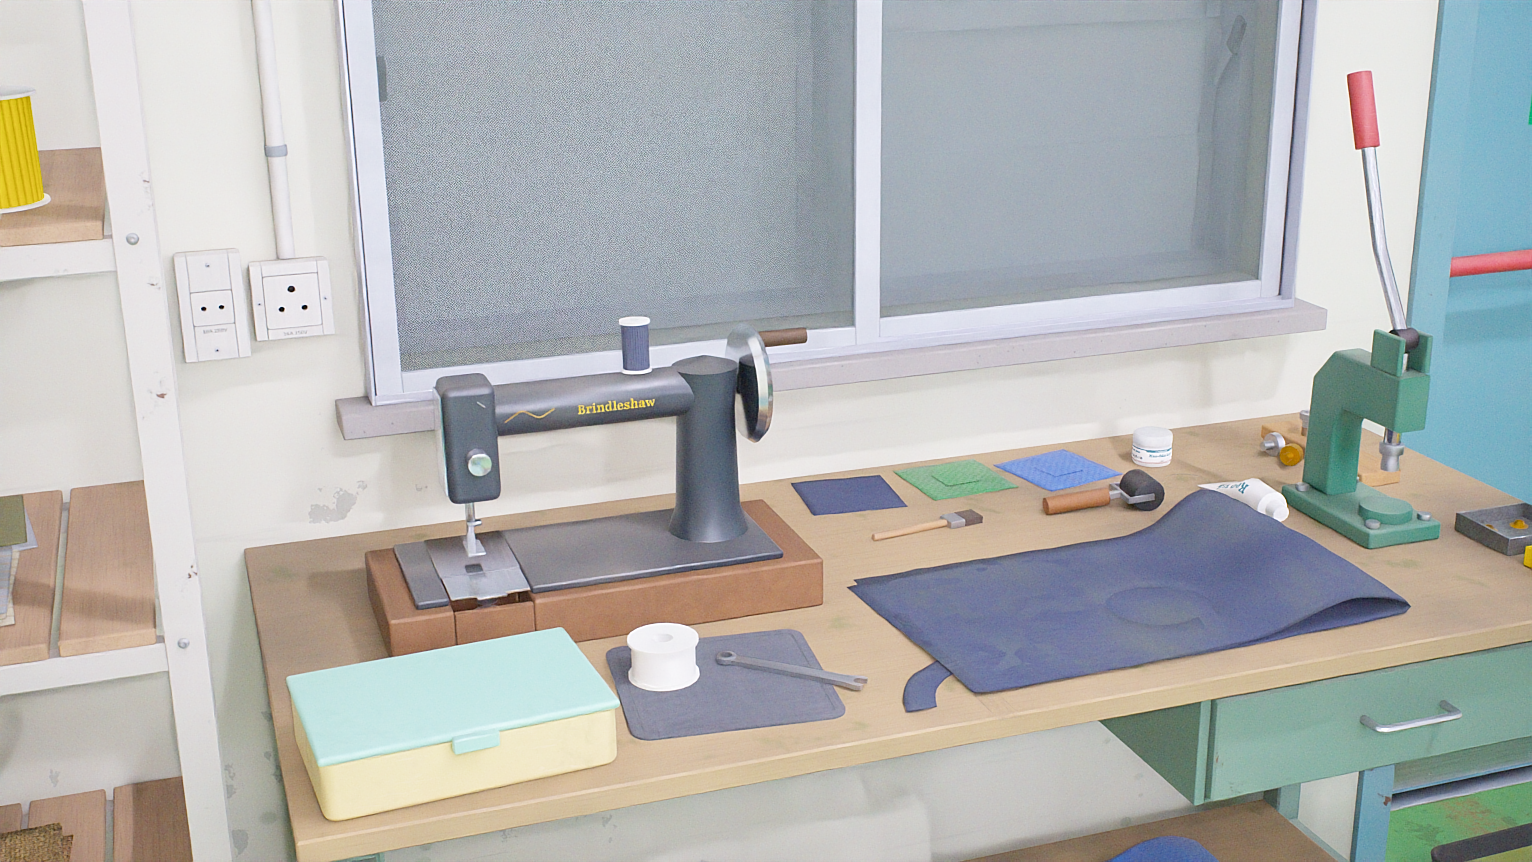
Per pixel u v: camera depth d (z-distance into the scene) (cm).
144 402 156.4
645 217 224.6
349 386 207.8
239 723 215.5
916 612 188.0
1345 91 240.9
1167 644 179.2
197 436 203.7
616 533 194.3
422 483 214.2
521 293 207.5
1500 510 210.7
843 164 225.4
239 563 209.7
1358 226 248.0
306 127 197.7
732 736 163.0
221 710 214.3
